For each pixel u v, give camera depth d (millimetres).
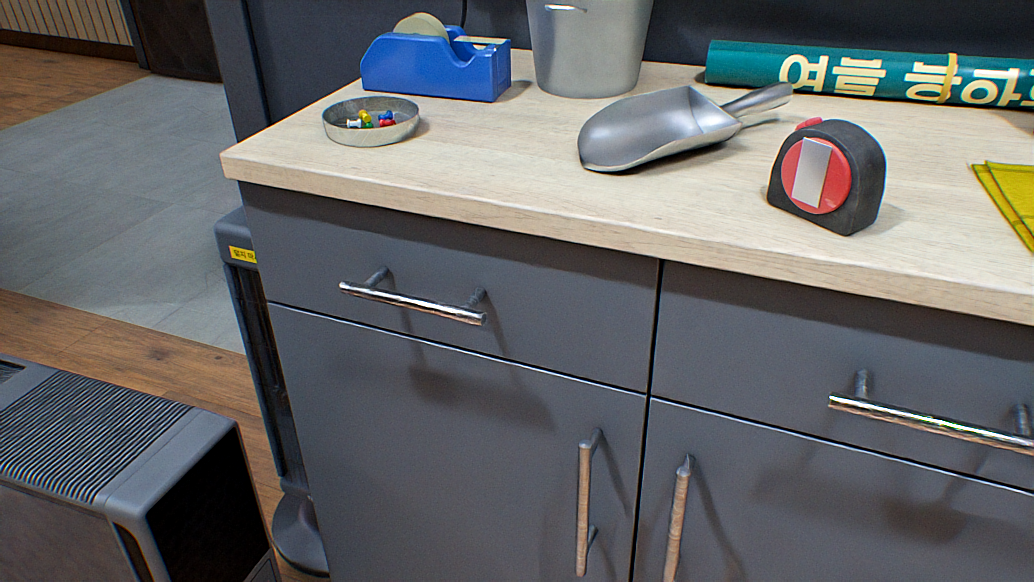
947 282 485
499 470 770
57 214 2372
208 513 837
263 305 1116
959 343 515
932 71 722
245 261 1018
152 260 2124
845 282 511
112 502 753
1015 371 510
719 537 695
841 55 748
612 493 721
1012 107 721
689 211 567
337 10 1033
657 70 857
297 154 675
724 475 655
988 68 708
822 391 575
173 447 812
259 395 1172
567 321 637
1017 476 548
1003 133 677
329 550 983
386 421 801
